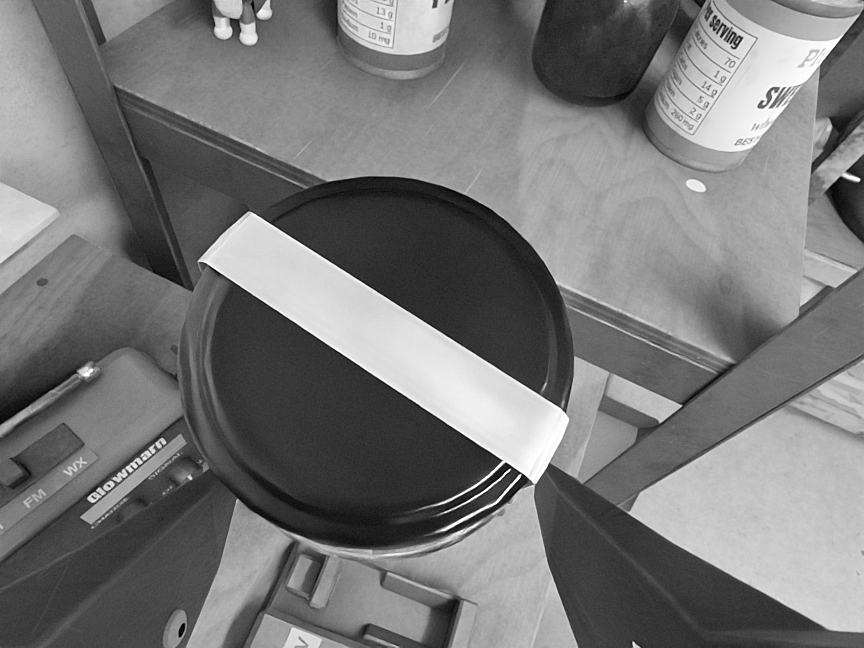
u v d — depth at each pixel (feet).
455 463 0.279
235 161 1.113
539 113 1.253
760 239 1.141
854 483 4.566
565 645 3.594
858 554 4.241
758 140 1.209
